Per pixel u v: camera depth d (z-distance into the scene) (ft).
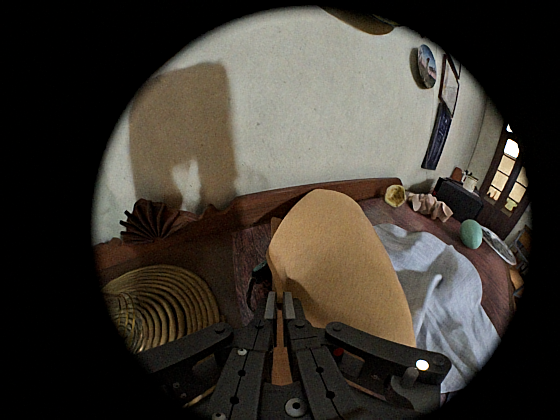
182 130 0.395
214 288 0.432
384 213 0.929
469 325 0.256
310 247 0.401
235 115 0.492
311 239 0.415
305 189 0.809
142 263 0.420
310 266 0.372
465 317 0.290
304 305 0.318
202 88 0.326
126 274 0.304
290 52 0.371
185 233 0.571
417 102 0.883
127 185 0.327
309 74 0.493
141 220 0.371
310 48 0.380
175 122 0.351
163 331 0.221
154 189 0.449
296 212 0.506
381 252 0.344
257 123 0.570
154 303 0.277
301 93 0.556
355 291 0.274
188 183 0.556
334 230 0.420
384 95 0.733
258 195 0.689
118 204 0.320
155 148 0.354
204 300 0.353
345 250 0.360
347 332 0.169
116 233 0.358
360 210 0.579
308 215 0.488
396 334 0.179
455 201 1.194
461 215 1.153
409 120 1.001
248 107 0.496
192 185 0.575
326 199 0.604
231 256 0.568
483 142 3.710
